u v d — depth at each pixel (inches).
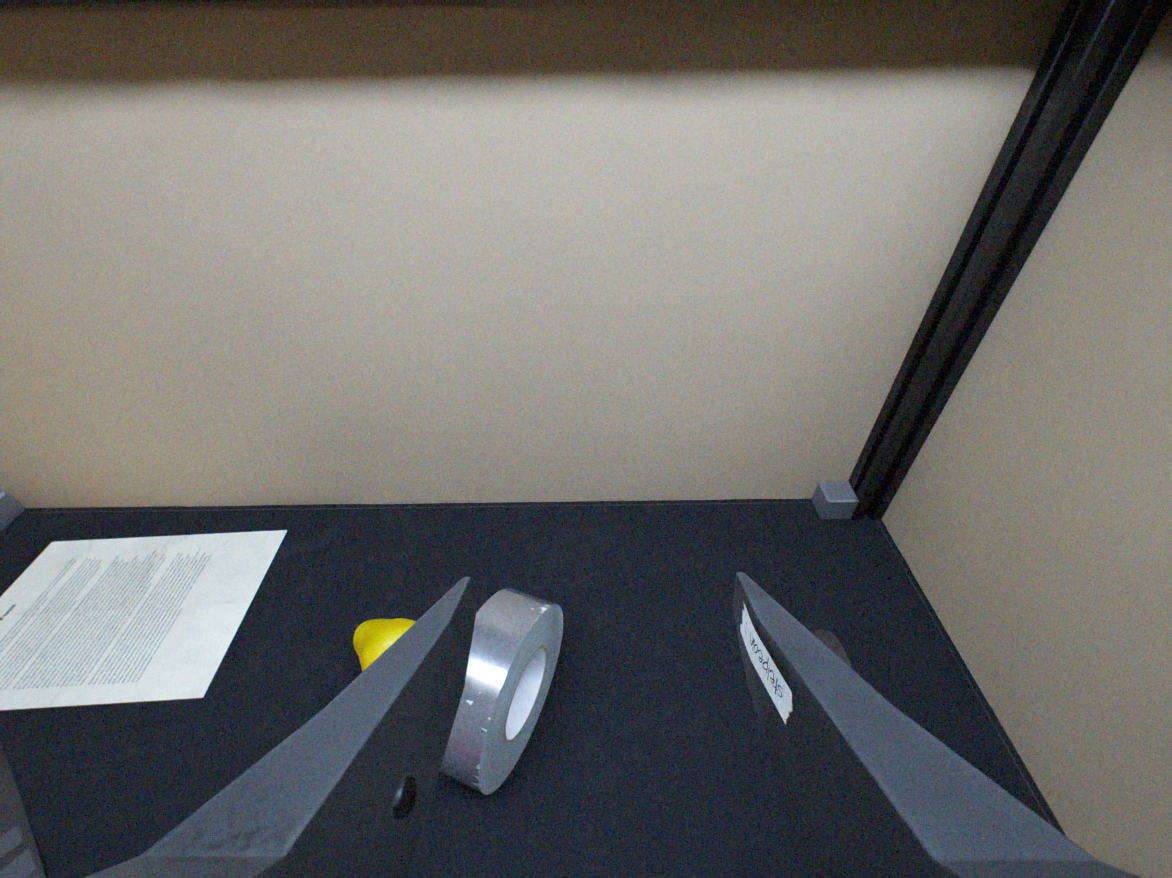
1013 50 14.66
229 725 18.78
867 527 25.52
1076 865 1.99
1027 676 17.33
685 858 15.69
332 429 23.76
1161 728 13.27
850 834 2.66
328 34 14.33
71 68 14.80
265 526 26.06
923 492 22.61
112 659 20.76
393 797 3.03
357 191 17.02
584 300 19.62
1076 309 15.43
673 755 17.85
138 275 18.86
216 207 17.32
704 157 16.41
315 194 17.07
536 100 15.38
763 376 21.97
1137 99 13.65
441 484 26.21
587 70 14.90
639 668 20.22
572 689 19.62
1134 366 13.81
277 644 21.17
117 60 14.68
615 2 13.92
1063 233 15.81
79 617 22.23
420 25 14.21
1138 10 13.05
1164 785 13.22
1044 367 16.53
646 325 20.33
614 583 23.22
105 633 21.63
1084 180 15.13
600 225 17.79
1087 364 15.11
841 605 22.23
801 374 21.91
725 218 17.66
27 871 15.57
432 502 27.10
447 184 16.89
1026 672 17.37
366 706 2.95
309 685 19.87
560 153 16.31
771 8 14.02
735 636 21.19
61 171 16.57
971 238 17.59
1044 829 2.15
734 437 24.23
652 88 15.20
